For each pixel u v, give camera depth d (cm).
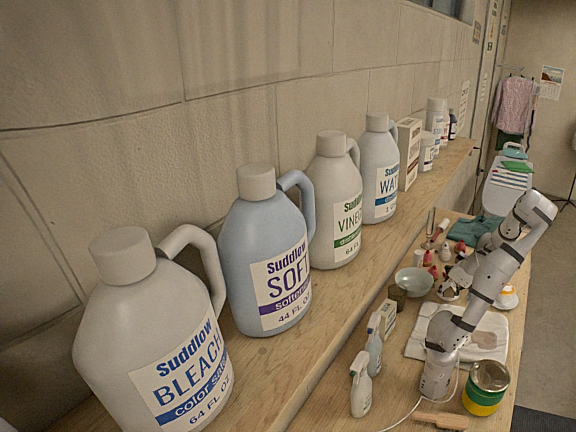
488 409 100.7
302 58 65.4
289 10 57.3
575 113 450.2
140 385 27.9
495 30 324.0
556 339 254.5
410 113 137.9
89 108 31.5
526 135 486.3
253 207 43.7
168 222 44.9
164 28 36.7
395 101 119.4
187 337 31.3
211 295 42.1
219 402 37.6
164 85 39.0
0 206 27.2
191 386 32.7
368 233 80.8
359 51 86.4
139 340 27.2
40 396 33.0
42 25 27.2
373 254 73.6
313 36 66.5
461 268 138.0
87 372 25.7
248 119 56.1
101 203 34.8
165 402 30.4
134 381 27.4
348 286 63.8
